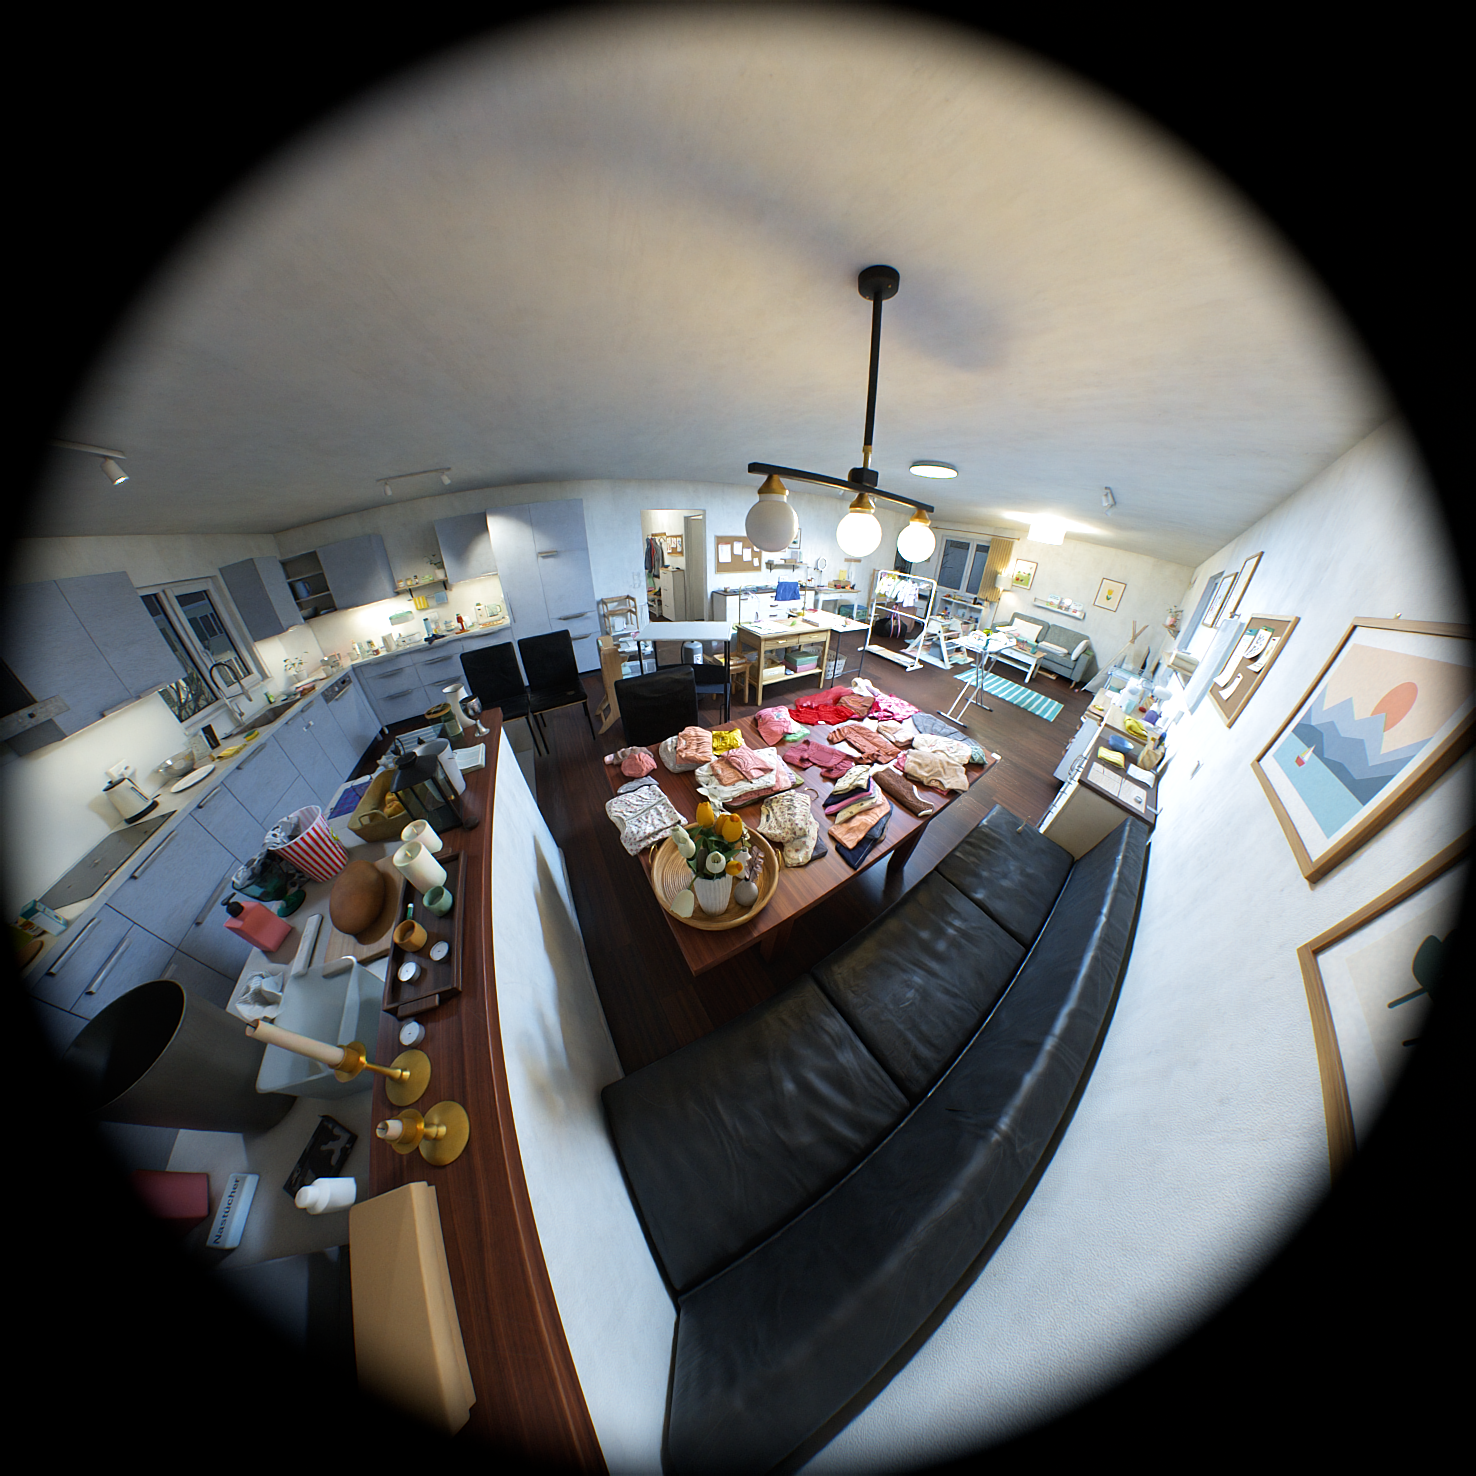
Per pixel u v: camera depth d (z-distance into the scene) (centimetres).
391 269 30.2
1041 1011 56.0
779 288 59.1
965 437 150.7
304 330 33.2
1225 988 25.0
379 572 242.3
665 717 189.7
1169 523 162.7
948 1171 33.2
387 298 37.0
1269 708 46.7
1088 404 76.1
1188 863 56.9
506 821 99.5
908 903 113.1
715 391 132.3
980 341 65.4
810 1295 21.9
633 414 157.1
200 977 57.3
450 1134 24.6
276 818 129.7
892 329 71.0
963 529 584.0
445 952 45.4
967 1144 36.2
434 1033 35.5
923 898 114.1
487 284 44.6
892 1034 76.0
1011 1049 52.8
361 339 45.5
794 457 264.8
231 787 101.7
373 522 234.8
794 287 58.2
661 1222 40.9
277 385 44.2
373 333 45.5
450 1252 14.5
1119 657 376.6
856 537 89.2
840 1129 57.0
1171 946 44.7
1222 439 53.0
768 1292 25.1
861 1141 54.3
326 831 64.0
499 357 77.9
